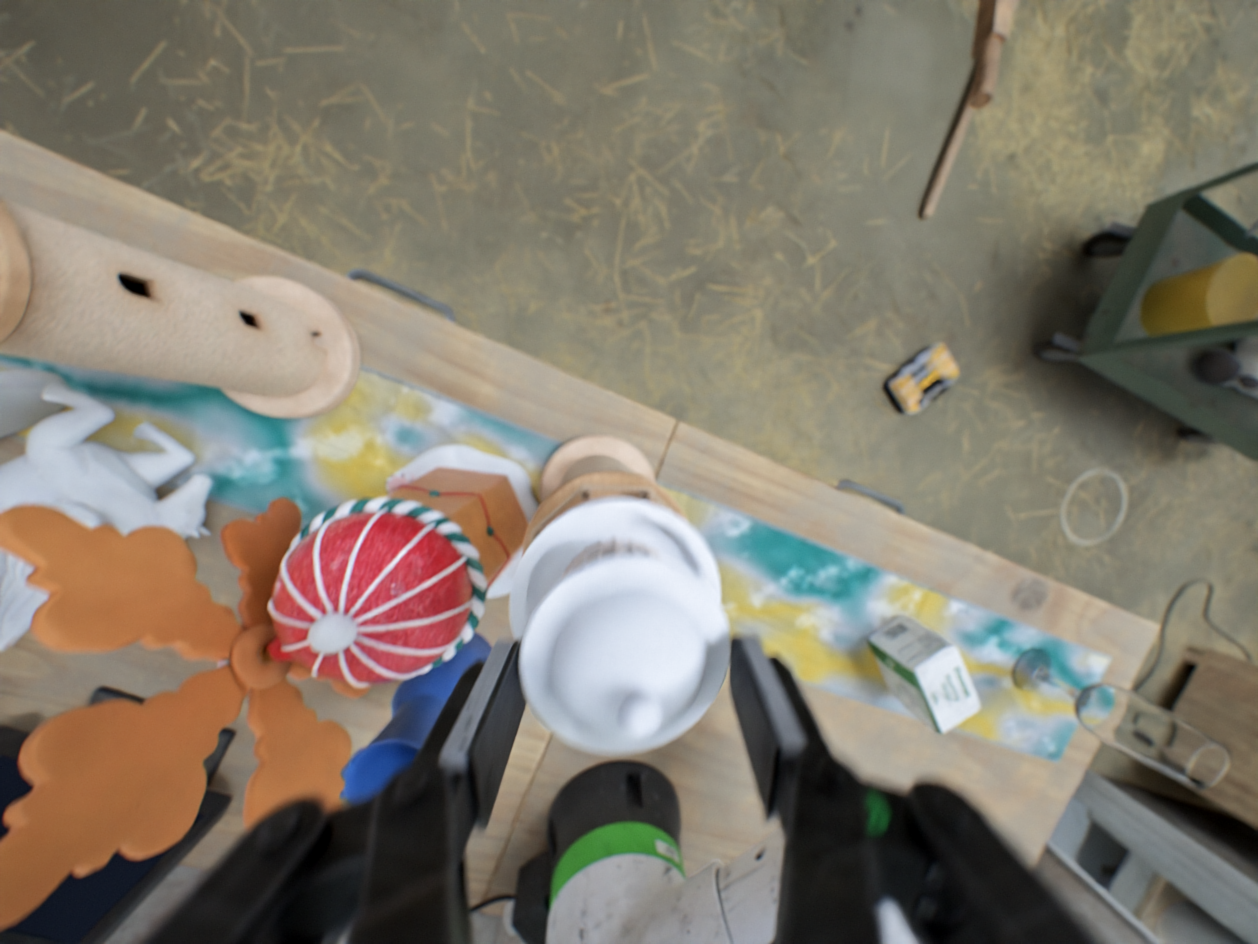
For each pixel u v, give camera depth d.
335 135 1.032
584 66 1.091
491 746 0.089
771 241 1.231
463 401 0.380
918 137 1.250
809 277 1.264
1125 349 1.140
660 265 1.194
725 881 0.309
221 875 0.060
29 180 0.311
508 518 0.341
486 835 0.449
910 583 0.481
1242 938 1.369
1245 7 1.345
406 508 0.220
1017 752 0.546
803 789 0.072
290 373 0.312
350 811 0.073
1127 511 1.582
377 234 1.077
